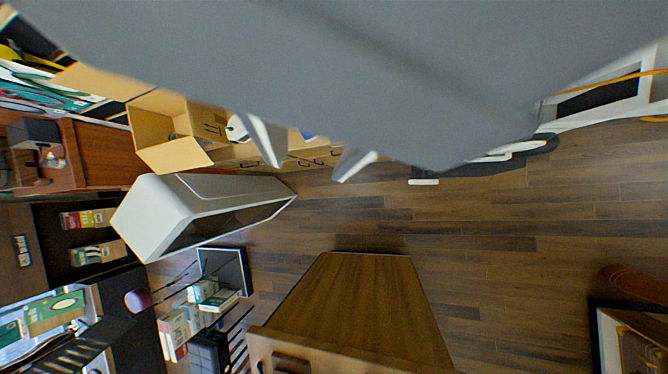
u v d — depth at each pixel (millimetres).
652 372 738
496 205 1032
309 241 1447
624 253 886
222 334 1366
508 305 1059
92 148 815
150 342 2148
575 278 953
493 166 882
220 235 1011
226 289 1649
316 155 702
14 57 410
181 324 1546
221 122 562
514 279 1038
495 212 1037
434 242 1154
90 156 806
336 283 876
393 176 1196
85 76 412
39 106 572
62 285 1688
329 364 504
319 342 537
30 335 1580
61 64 460
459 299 1139
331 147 566
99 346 850
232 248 1654
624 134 849
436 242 1150
